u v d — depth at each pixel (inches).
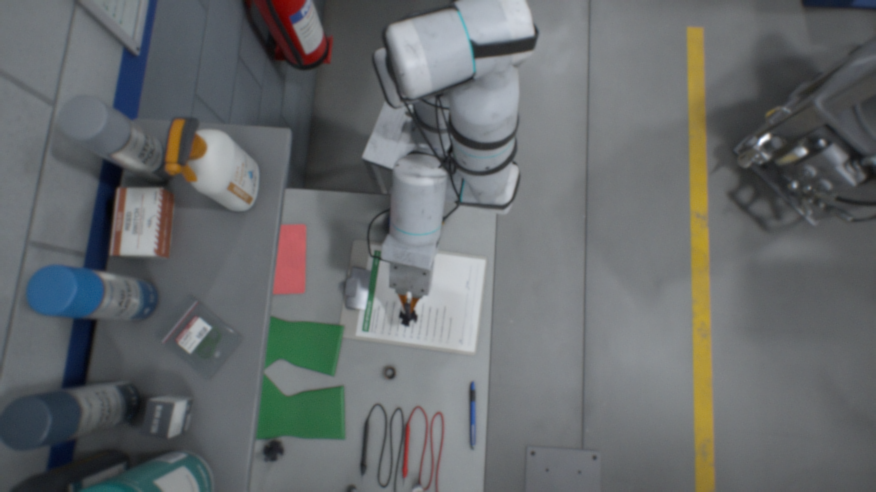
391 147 57.62
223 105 55.23
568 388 83.00
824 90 71.11
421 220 39.28
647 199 88.32
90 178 35.33
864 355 83.85
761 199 88.31
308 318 49.91
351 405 48.52
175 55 45.09
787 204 88.16
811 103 71.53
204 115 51.11
